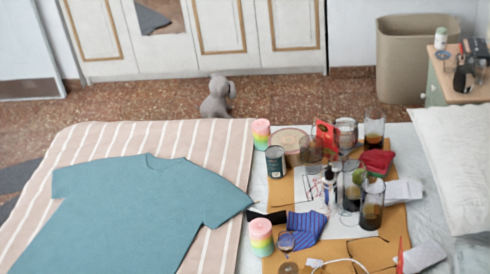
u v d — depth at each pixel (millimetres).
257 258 1548
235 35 3159
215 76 2941
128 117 3168
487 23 2675
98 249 1598
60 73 3451
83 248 1607
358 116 2913
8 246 1647
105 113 3234
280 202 1716
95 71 3435
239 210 1666
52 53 3359
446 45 2333
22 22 3099
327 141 1791
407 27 2932
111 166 1920
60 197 1815
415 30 2939
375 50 3101
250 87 3279
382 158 1754
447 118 1764
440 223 1568
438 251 1470
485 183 1492
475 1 2833
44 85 3378
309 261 1498
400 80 2855
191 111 3140
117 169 1902
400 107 2936
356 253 1512
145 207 1726
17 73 3342
